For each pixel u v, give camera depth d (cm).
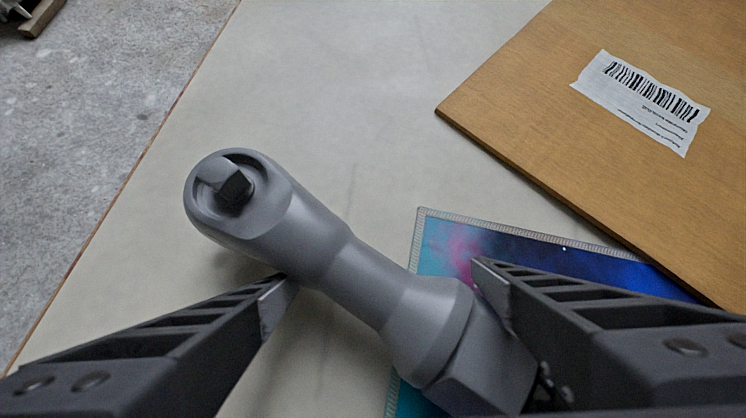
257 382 11.6
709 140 17.5
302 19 20.0
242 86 17.3
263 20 19.7
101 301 12.3
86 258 12.9
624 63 19.6
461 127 16.8
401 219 14.7
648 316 6.0
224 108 16.6
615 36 20.6
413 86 18.3
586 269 13.9
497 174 16.1
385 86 18.1
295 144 16.0
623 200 15.2
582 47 19.9
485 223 14.5
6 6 110.3
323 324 12.5
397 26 20.3
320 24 19.9
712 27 22.1
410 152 16.3
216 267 13.2
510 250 14.0
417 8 21.3
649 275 14.0
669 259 14.0
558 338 6.0
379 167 15.8
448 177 15.8
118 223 13.6
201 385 5.8
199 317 7.4
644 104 18.4
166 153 15.2
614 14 21.7
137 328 6.8
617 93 18.6
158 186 14.5
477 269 10.9
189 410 5.4
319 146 16.0
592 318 6.1
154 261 13.1
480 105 17.4
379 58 19.0
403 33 20.1
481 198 15.5
